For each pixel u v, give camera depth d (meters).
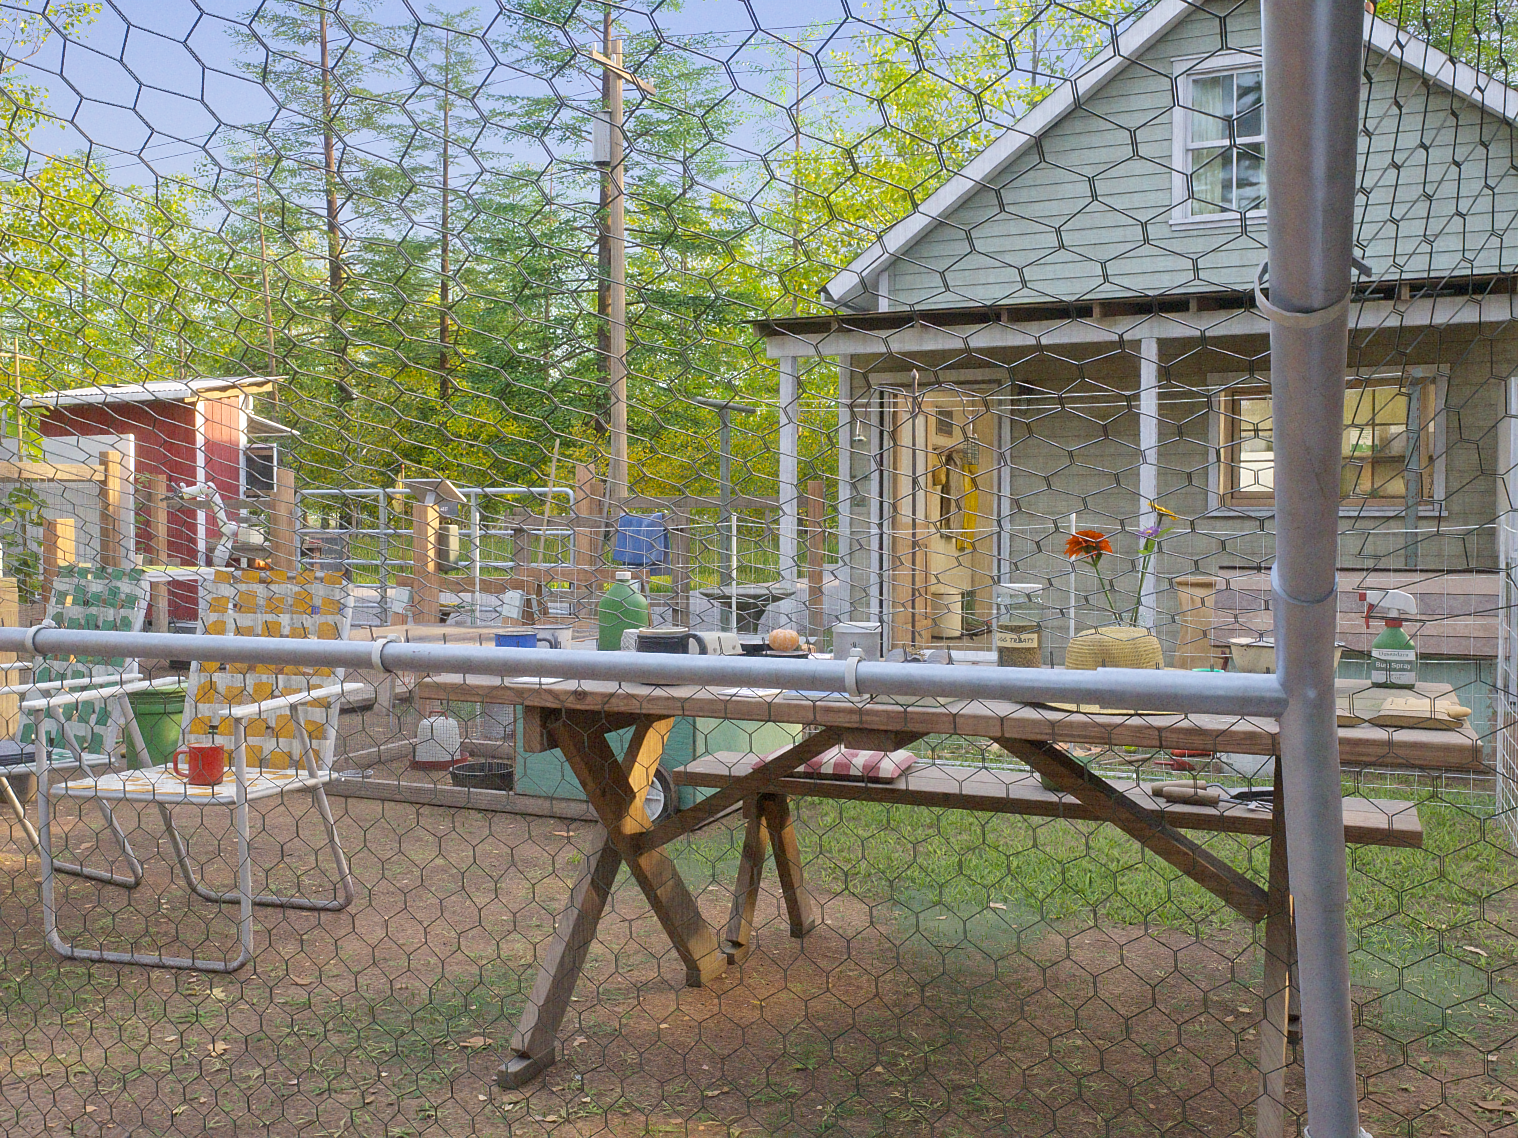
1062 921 3.515
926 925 3.471
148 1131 2.310
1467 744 1.847
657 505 10.255
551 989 2.590
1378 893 3.779
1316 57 0.350
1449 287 9.937
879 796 3.048
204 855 4.193
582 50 40.368
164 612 11.255
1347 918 3.543
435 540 6.387
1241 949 3.288
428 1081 2.507
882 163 39.577
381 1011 2.871
